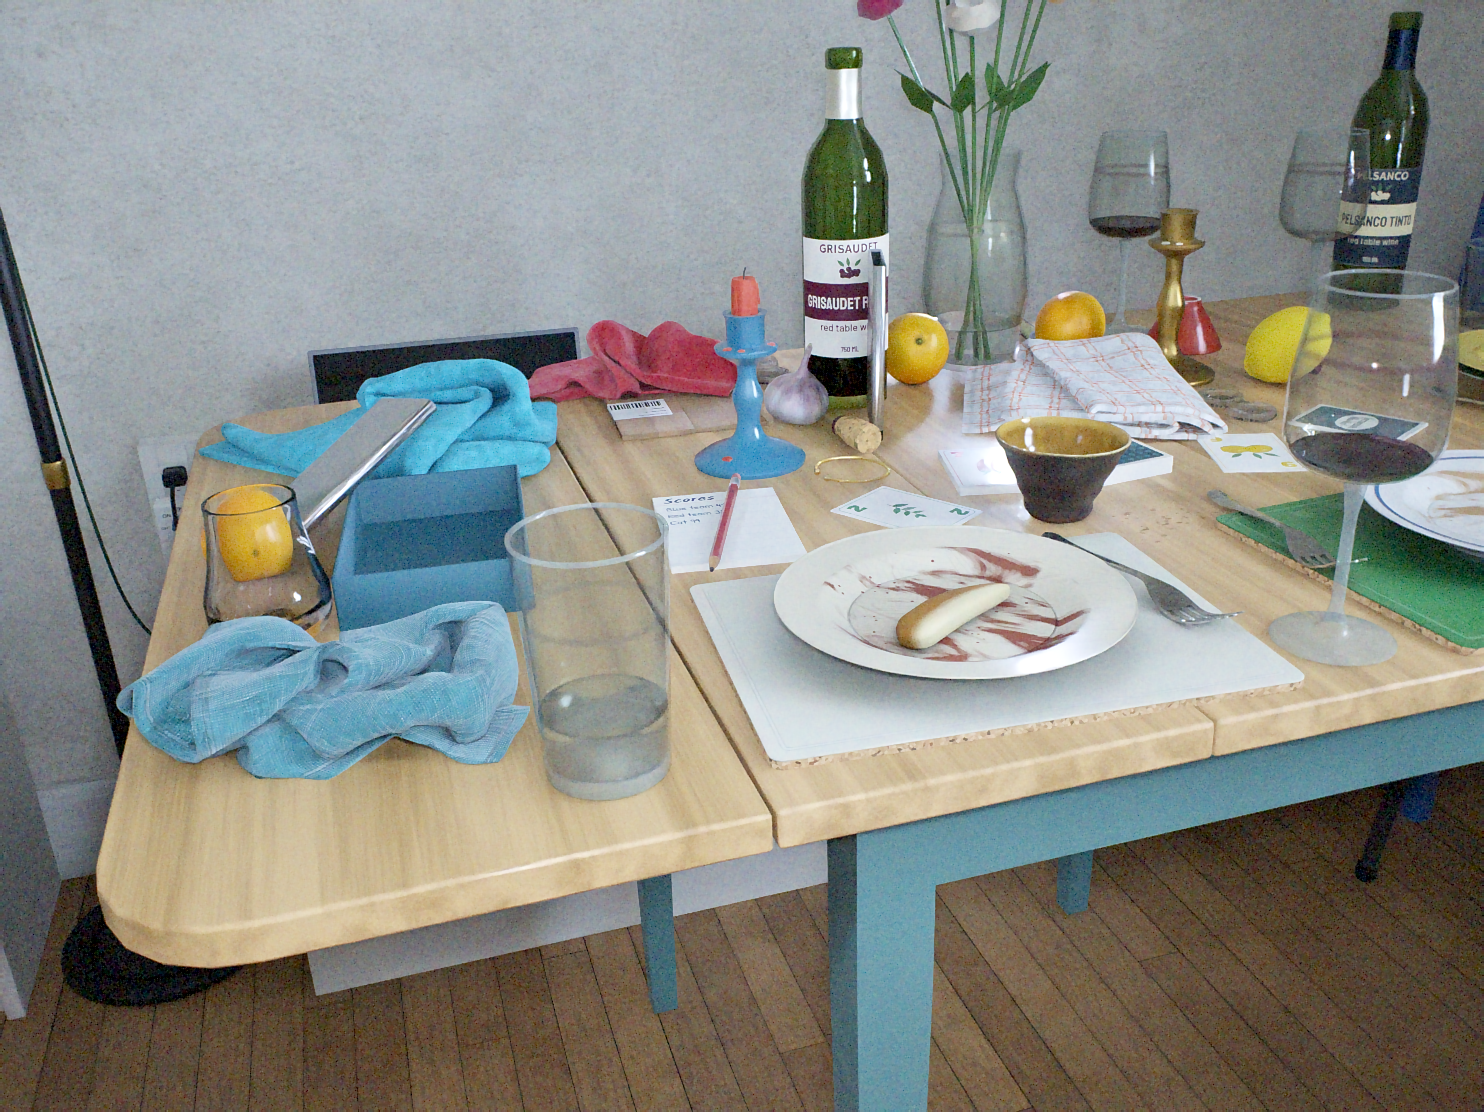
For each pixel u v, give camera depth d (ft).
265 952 1.838
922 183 6.023
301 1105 4.753
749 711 2.246
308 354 5.288
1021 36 3.968
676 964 5.363
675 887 5.582
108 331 5.273
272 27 5.044
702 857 1.993
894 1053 2.483
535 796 2.072
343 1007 5.209
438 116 5.330
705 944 5.468
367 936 1.876
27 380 4.650
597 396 4.022
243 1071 4.916
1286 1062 4.759
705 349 4.055
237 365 5.461
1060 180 6.214
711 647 2.513
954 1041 4.915
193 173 5.151
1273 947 5.318
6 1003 5.184
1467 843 5.891
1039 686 2.285
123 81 4.968
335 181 5.309
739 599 2.657
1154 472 3.266
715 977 5.283
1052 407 3.575
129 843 2.002
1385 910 5.498
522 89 5.383
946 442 3.567
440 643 2.349
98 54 4.913
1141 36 6.065
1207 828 6.069
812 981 5.241
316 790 2.115
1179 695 2.239
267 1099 4.786
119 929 1.869
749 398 3.381
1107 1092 4.663
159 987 5.275
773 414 3.732
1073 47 5.991
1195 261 6.585
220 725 2.079
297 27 5.068
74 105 4.952
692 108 5.606
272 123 5.166
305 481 3.154
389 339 5.599
